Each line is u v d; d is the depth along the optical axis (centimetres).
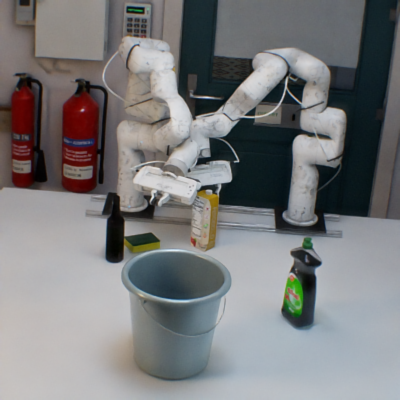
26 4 395.0
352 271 316.5
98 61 413.4
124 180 335.7
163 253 263.0
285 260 320.3
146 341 250.1
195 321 245.6
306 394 252.7
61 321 276.4
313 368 264.0
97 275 302.1
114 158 432.2
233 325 281.6
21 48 411.8
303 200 335.8
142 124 329.2
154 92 306.8
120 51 317.7
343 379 260.0
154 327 246.3
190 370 253.9
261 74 312.4
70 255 312.5
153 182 296.7
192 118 310.5
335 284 307.8
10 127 425.6
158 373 253.3
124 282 246.7
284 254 324.1
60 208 343.2
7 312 278.2
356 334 281.4
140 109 326.0
